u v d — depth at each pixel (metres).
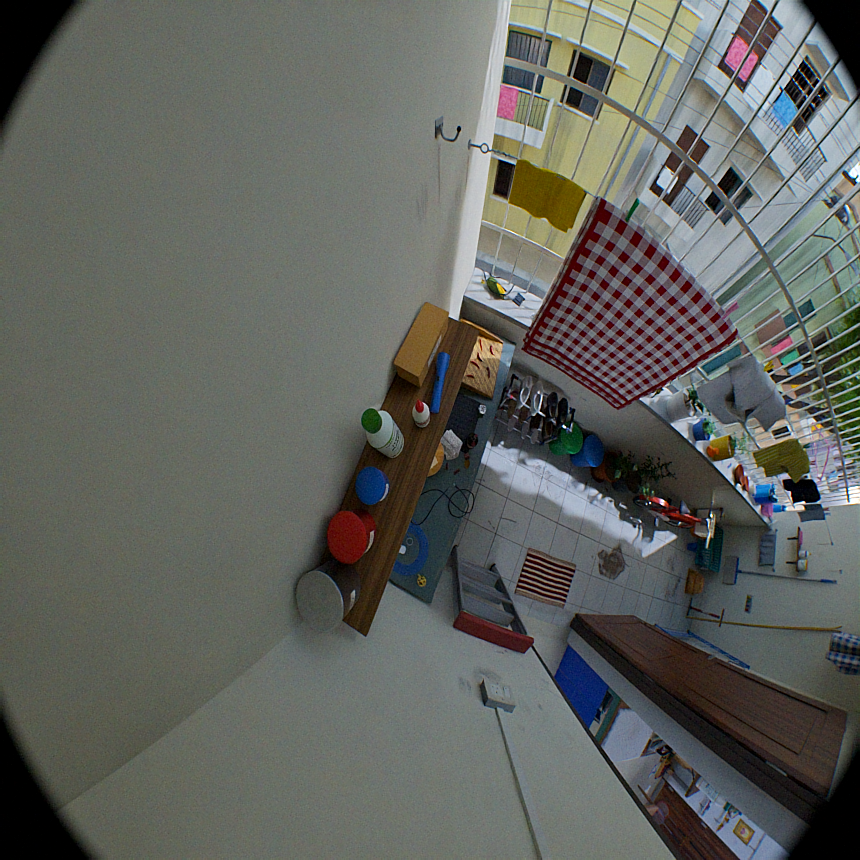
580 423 1.772
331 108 0.128
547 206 0.508
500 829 0.127
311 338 0.267
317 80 0.096
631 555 1.710
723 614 0.939
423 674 0.526
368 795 0.157
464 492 1.102
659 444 1.307
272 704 0.223
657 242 0.376
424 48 0.154
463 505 1.087
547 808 0.157
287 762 0.146
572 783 0.204
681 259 0.524
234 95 0.053
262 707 0.205
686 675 0.514
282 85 0.076
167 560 0.111
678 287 0.407
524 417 1.735
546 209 0.516
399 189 0.303
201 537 0.156
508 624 1.049
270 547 0.292
